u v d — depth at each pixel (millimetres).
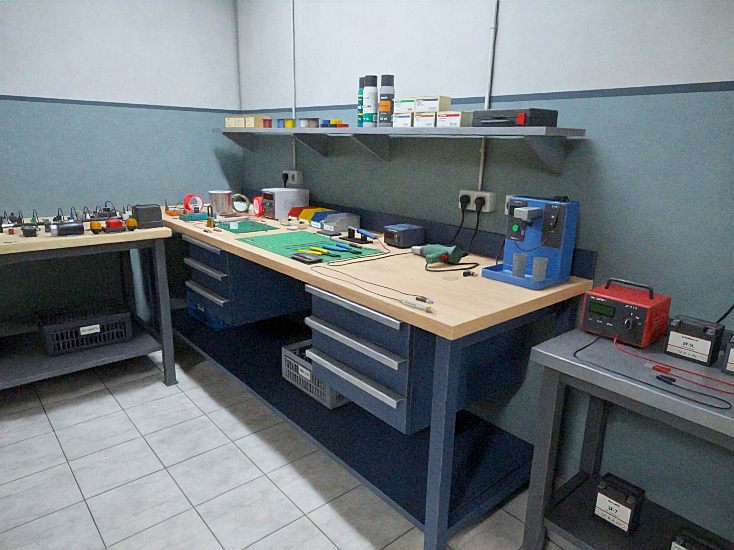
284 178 3064
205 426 2412
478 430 2072
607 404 1726
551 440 1491
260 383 2423
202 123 3333
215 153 3434
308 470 2110
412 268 1829
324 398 2208
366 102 2194
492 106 1959
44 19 2679
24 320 2915
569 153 1755
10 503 1893
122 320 2735
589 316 1547
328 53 2665
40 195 2834
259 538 1749
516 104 1880
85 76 2851
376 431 2047
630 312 1451
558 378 1434
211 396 2691
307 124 2579
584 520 1566
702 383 1258
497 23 1887
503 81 1906
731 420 1097
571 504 1634
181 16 3110
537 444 1524
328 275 1707
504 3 1853
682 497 1653
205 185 3437
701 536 1404
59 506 1881
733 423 1095
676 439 1637
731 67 1377
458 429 2076
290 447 2264
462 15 1998
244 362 2644
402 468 1821
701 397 1187
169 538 1742
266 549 1704
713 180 1448
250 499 1935
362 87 2251
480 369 1725
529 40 1802
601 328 1524
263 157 3350
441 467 1426
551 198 1832
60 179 2879
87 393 2695
